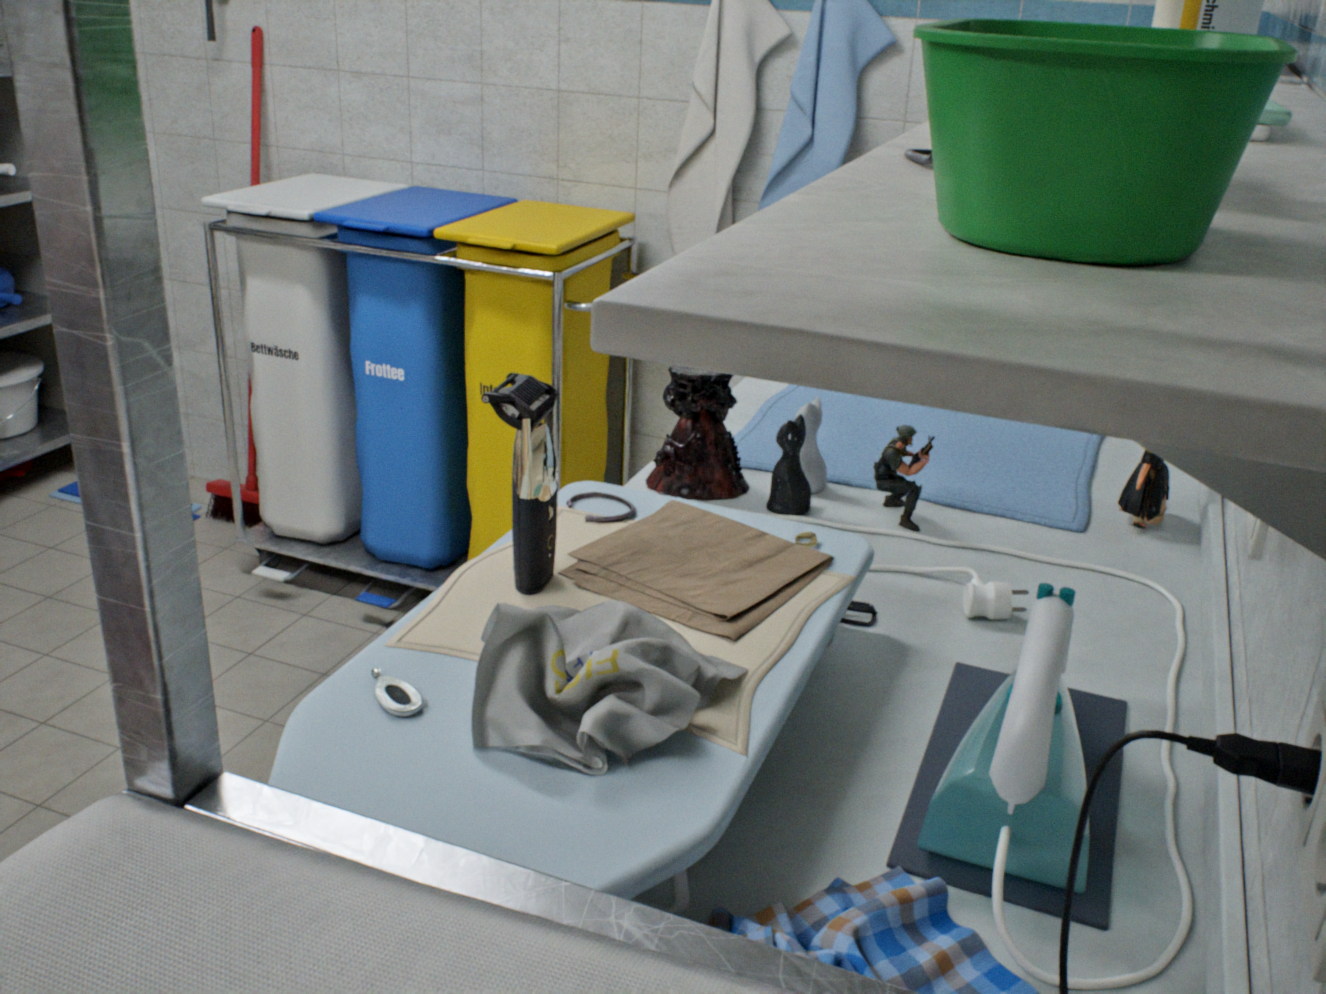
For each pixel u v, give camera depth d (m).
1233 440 0.332
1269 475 0.512
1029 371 0.346
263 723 2.551
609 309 0.388
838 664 1.117
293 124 3.113
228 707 2.598
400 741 0.829
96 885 0.305
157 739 0.422
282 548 3.041
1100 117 0.433
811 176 2.644
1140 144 0.433
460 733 0.840
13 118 3.447
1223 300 0.424
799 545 1.116
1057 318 0.392
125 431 0.375
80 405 0.377
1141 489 1.392
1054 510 1.445
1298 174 0.712
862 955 0.766
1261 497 0.516
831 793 0.943
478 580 1.041
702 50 2.621
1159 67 0.417
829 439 1.630
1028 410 0.350
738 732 0.854
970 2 2.429
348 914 0.306
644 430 3.055
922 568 1.283
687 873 0.854
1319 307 0.421
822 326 0.372
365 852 0.412
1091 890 0.849
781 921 0.783
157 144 3.294
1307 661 0.745
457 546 2.997
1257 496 0.517
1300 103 1.135
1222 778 0.899
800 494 1.396
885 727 1.028
